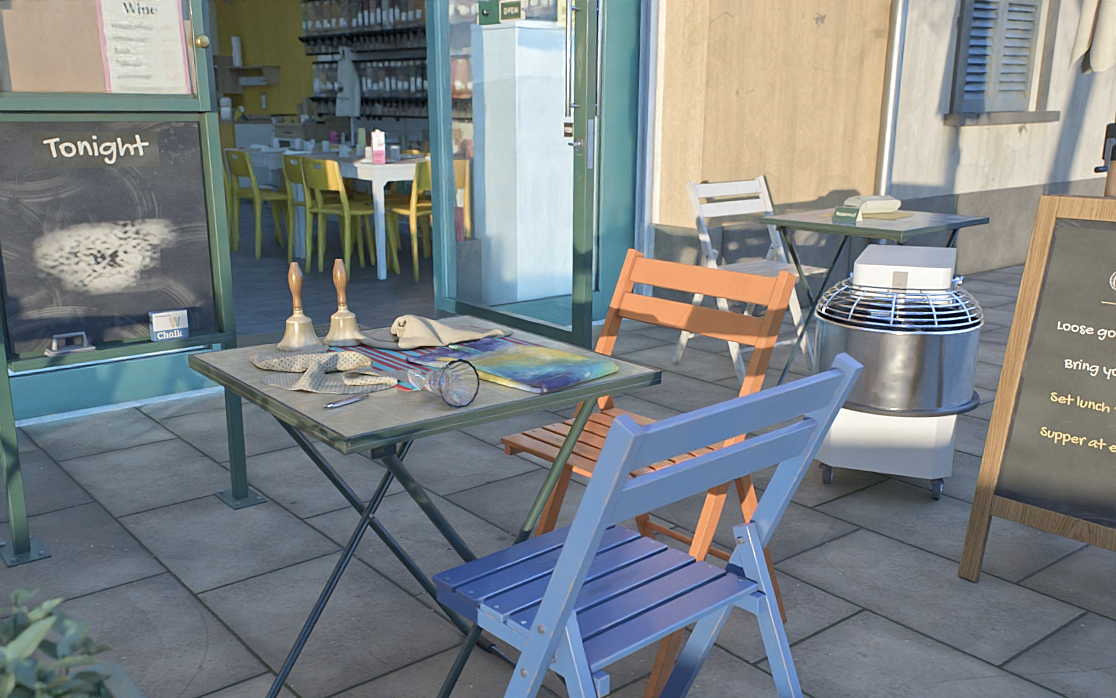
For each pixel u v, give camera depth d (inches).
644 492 48.45
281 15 448.08
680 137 207.93
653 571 62.02
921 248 134.40
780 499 59.81
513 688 53.53
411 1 329.64
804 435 56.70
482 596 58.91
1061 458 96.08
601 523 46.69
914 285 120.30
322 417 58.78
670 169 211.36
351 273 278.49
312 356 68.67
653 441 45.99
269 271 280.99
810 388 53.42
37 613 34.78
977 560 100.80
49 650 34.68
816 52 219.59
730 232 212.11
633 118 214.65
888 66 231.30
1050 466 96.73
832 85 225.06
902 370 114.41
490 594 59.20
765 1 206.83
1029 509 97.60
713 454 51.48
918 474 117.64
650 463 47.08
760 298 83.73
